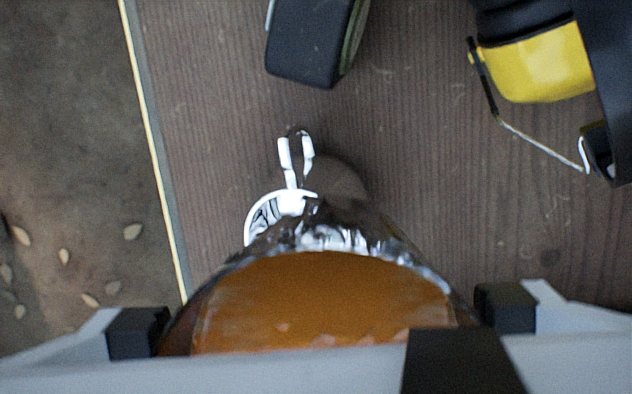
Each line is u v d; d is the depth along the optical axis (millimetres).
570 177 391
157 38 410
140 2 403
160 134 1301
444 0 366
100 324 127
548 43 264
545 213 403
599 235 402
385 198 421
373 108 399
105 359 122
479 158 398
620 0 168
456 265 430
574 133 381
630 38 172
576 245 407
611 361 78
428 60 381
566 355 80
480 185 405
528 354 81
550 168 392
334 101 403
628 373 75
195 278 477
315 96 404
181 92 421
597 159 269
